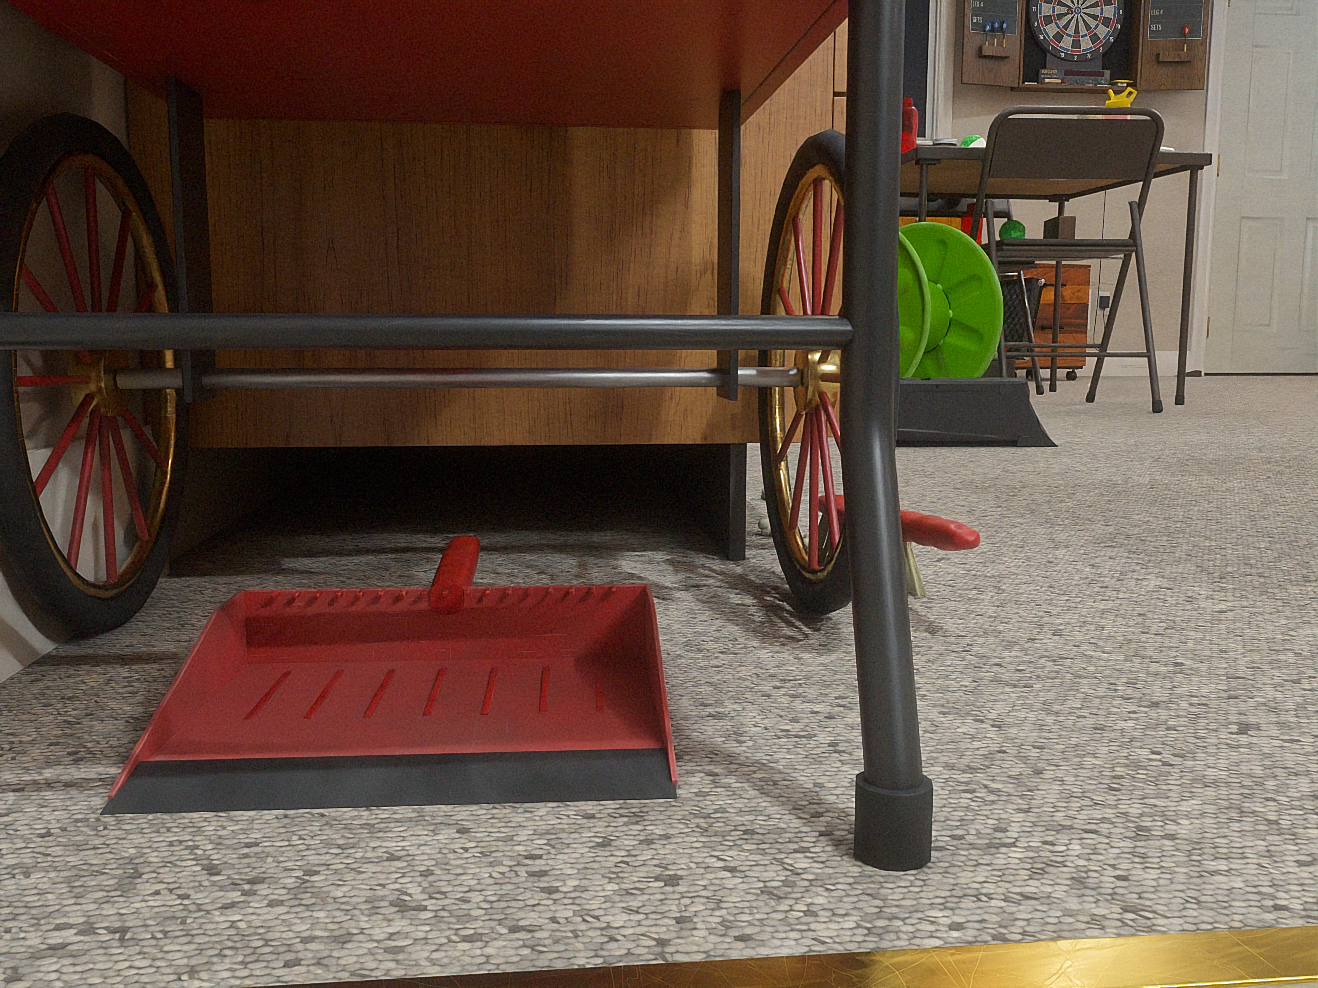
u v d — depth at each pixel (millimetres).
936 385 2054
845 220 461
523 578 950
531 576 958
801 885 420
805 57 681
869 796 432
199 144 773
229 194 936
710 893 414
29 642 701
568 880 424
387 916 397
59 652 727
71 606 696
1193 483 1570
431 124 946
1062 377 5582
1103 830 468
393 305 962
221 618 642
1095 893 415
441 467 1745
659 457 1600
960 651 732
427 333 442
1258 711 616
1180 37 5447
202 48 654
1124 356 3036
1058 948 372
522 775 514
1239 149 5692
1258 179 5724
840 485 1543
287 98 791
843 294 465
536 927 390
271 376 776
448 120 870
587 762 526
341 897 411
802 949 377
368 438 975
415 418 977
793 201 859
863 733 445
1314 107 5706
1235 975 356
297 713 598
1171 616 825
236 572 972
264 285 949
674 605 856
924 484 1555
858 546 455
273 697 626
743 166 978
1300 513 1306
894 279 459
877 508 455
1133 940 377
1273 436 2310
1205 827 471
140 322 431
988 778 522
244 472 1279
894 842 430
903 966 361
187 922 393
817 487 830
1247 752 555
